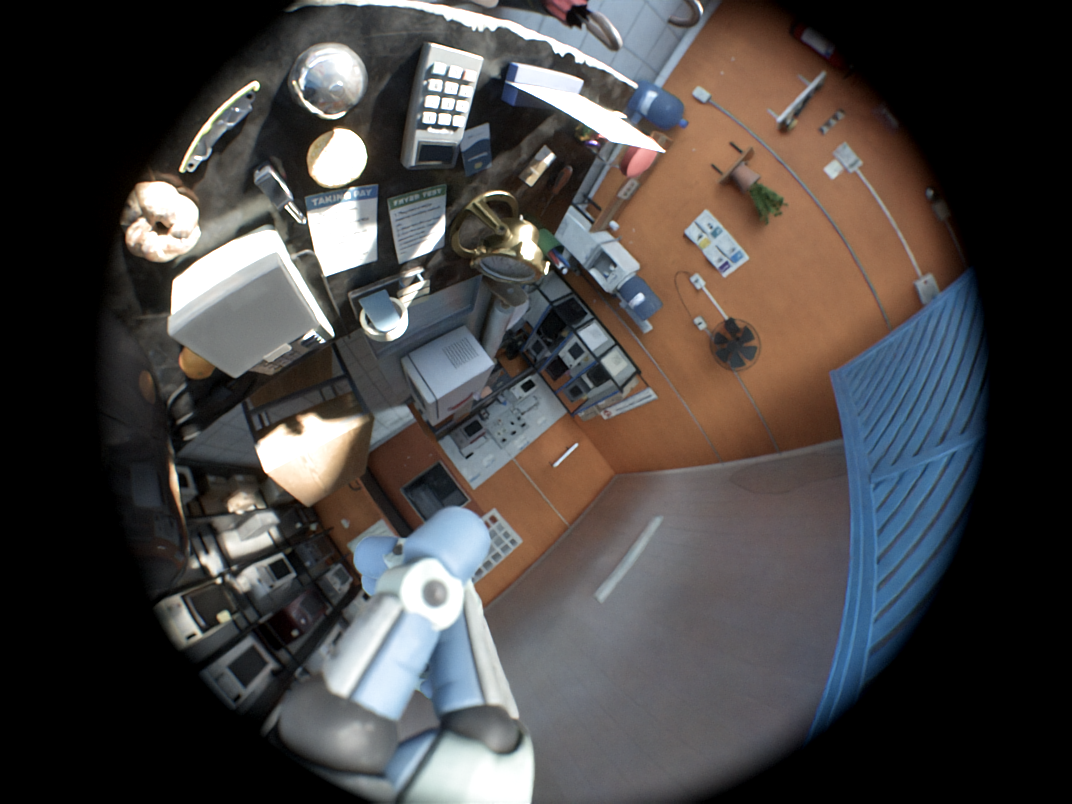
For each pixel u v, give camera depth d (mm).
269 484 1936
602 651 1441
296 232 223
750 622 920
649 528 2541
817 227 950
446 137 236
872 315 875
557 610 2254
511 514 3677
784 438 1832
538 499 3914
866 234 703
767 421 1925
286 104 95
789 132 734
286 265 199
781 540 1247
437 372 1014
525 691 1335
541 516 3823
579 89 261
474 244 530
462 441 3385
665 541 2251
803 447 1688
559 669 1451
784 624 738
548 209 578
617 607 1835
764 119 791
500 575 3247
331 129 152
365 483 3473
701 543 1874
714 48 643
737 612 1051
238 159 99
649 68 933
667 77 987
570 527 3861
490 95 229
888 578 404
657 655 1142
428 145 231
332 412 870
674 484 3054
